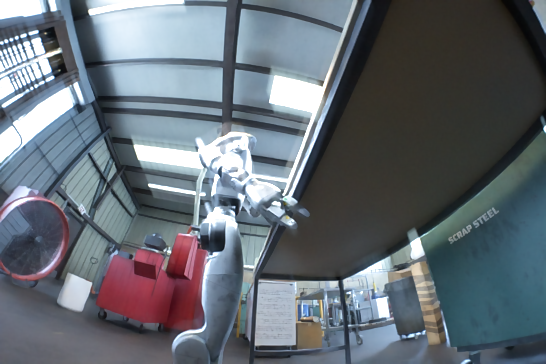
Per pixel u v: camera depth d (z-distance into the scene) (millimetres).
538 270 224
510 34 131
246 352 1657
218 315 325
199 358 254
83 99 3117
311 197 557
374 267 8587
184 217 8261
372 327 3577
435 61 229
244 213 8322
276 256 976
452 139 356
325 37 3183
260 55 3612
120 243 6377
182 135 5399
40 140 2335
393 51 234
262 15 2858
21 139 638
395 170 457
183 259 2383
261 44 3395
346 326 1128
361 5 186
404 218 663
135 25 2648
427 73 250
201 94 4422
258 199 433
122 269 1771
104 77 3540
